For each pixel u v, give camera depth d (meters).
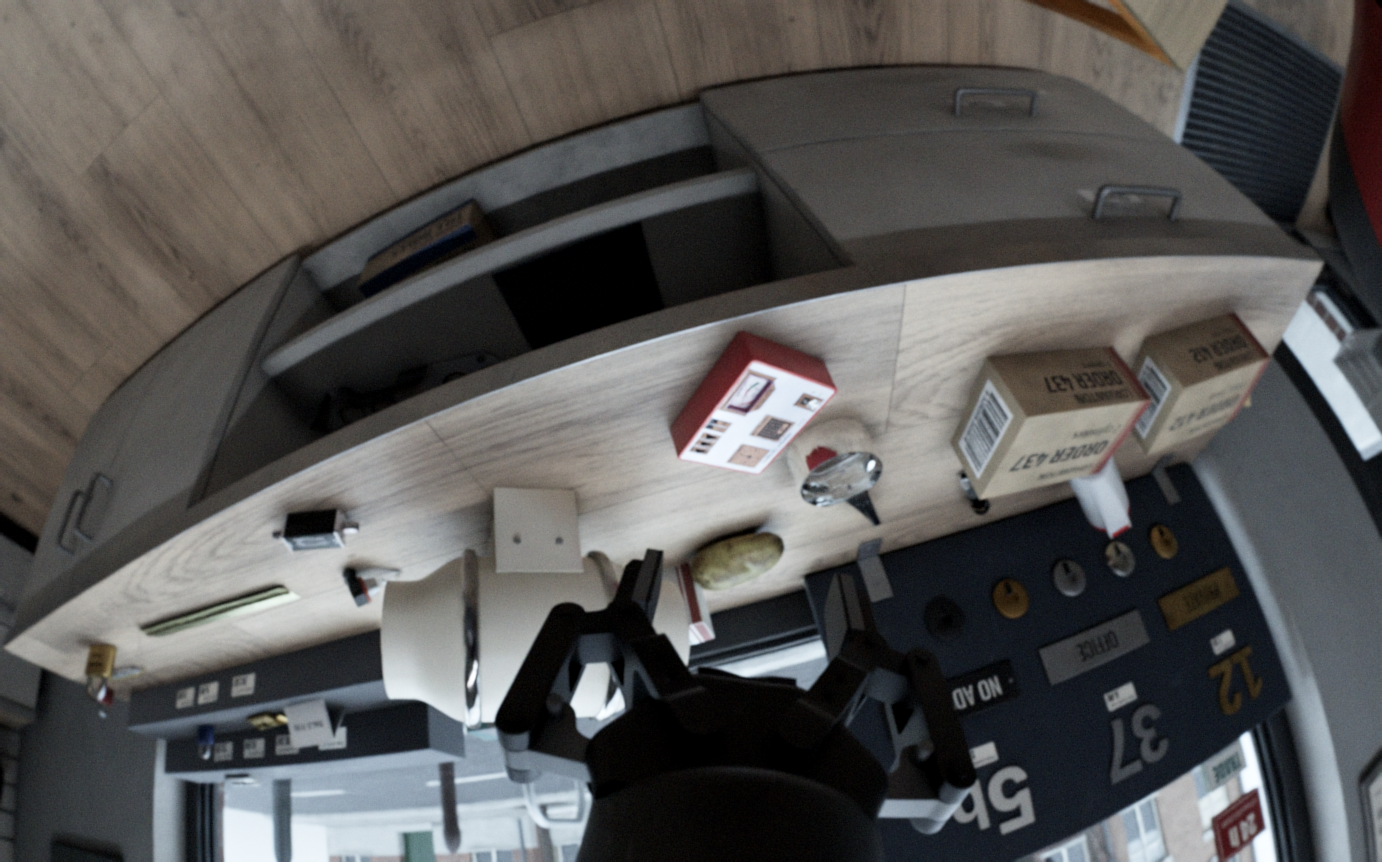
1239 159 0.586
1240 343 0.322
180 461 0.502
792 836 0.094
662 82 0.649
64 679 1.043
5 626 0.911
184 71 0.402
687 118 0.634
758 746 0.143
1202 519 0.572
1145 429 0.430
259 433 0.585
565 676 0.171
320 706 0.656
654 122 0.635
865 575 0.686
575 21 0.541
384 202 0.740
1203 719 0.467
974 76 0.524
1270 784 0.427
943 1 0.496
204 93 0.452
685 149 0.680
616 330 0.361
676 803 0.103
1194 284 0.310
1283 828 0.379
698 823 0.098
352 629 0.644
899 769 0.143
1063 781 0.508
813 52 0.608
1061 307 0.347
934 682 0.163
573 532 0.456
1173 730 0.479
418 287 0.569
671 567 0.633
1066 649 0.570
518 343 0.676
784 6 0.537
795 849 0.092
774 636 0.743
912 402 0.440
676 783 0.108
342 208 0.724
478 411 0.378
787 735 0.136
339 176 0.672
